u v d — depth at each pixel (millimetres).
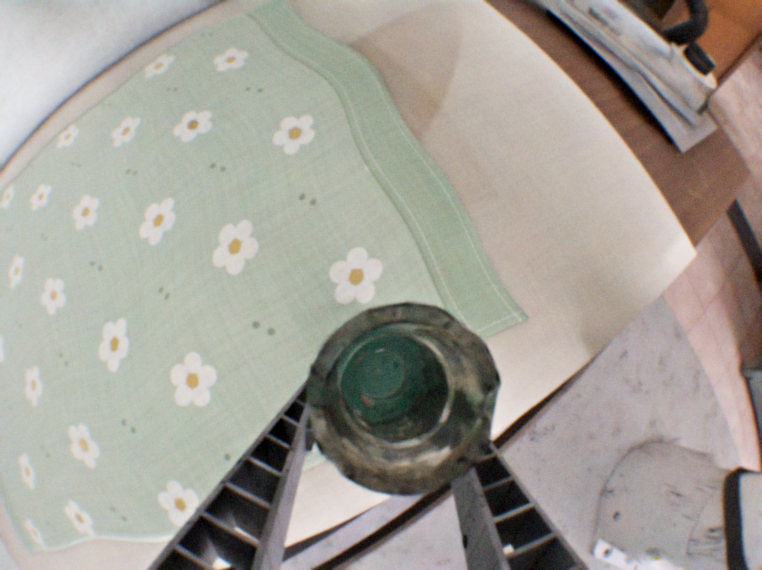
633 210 239
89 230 207
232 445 182
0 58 107
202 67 248
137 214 212
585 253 226
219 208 216
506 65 266
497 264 219
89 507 156
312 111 239
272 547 51
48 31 151
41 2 104
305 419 90
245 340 198
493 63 266
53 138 227
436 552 288
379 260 214
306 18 271
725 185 275
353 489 184
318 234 216
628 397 335
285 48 256
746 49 587
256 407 189
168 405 184
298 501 179
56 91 230
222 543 51
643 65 264
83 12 173
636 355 347
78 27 185
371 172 228
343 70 250
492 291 213
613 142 257
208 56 252
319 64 251
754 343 1071
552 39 300
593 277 222
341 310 205
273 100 240
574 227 230
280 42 258
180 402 185
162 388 186
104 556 147
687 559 159
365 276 211
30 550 118
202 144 228
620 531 259
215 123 233
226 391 190
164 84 243
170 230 211
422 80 255
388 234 218
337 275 210
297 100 241
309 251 213
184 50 254
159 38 265
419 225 221
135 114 234
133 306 197
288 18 266
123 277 201
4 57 113
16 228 202
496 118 249
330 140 233
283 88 243
